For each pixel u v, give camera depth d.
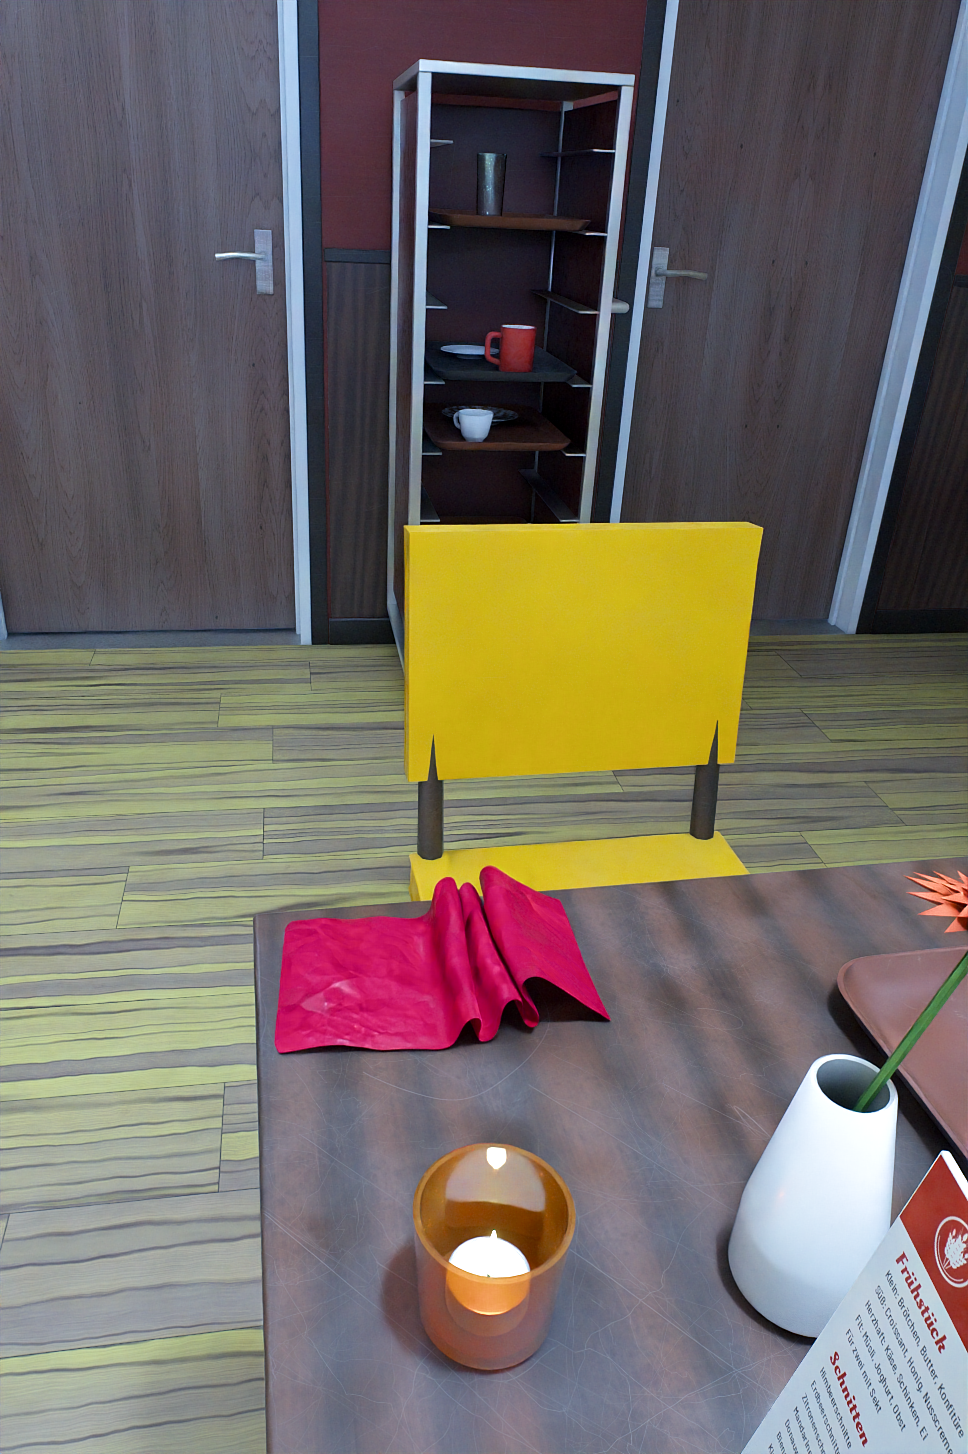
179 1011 1.692
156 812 2.213
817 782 2.461
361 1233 0.512
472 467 2.825
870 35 2.658
